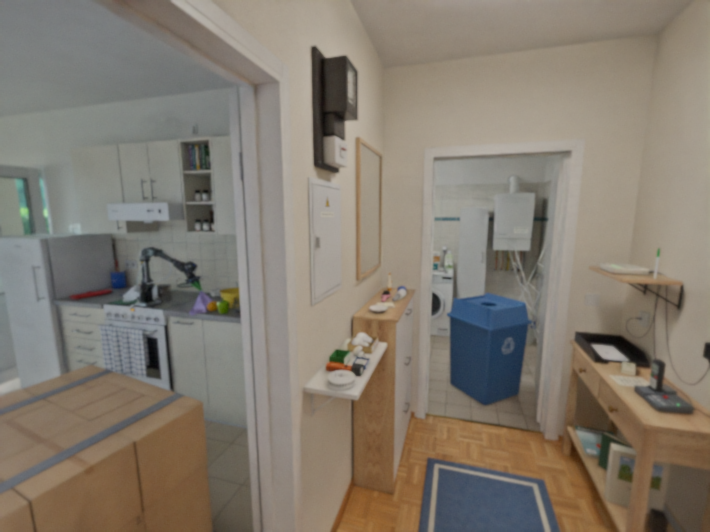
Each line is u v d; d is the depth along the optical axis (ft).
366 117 6.609
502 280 15.629
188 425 4.152
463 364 10.012
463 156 7.790
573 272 7.416
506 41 6.670
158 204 8.387
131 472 3.574
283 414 3.994
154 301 8.886
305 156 4.105
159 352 8.544
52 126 11.078
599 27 6.177
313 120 4.241
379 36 6.473
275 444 4.095
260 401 4.012
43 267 9.140
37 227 11.428
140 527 3.707
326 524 5.412
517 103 7.229
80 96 9.705
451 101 7.587
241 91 3.519
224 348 8.079
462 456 7.511
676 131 5.715
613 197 6.997
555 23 6.045
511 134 7.350
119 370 8.739
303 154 4.051
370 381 6.249
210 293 10.036
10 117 11.557
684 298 5.326
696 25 5.336
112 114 10.314
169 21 2.333
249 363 4.110
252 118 3.488
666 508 5.299
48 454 3.380
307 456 4.562
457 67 7.450
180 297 9.557
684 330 5.292
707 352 4.597
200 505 4.416
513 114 7.281
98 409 4.168
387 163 8.196
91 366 5.350
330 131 4.384
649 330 6.239
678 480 5.273
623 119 6.750
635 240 6.876
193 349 8.357
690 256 5.233
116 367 8.711
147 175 8.953
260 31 3.100
